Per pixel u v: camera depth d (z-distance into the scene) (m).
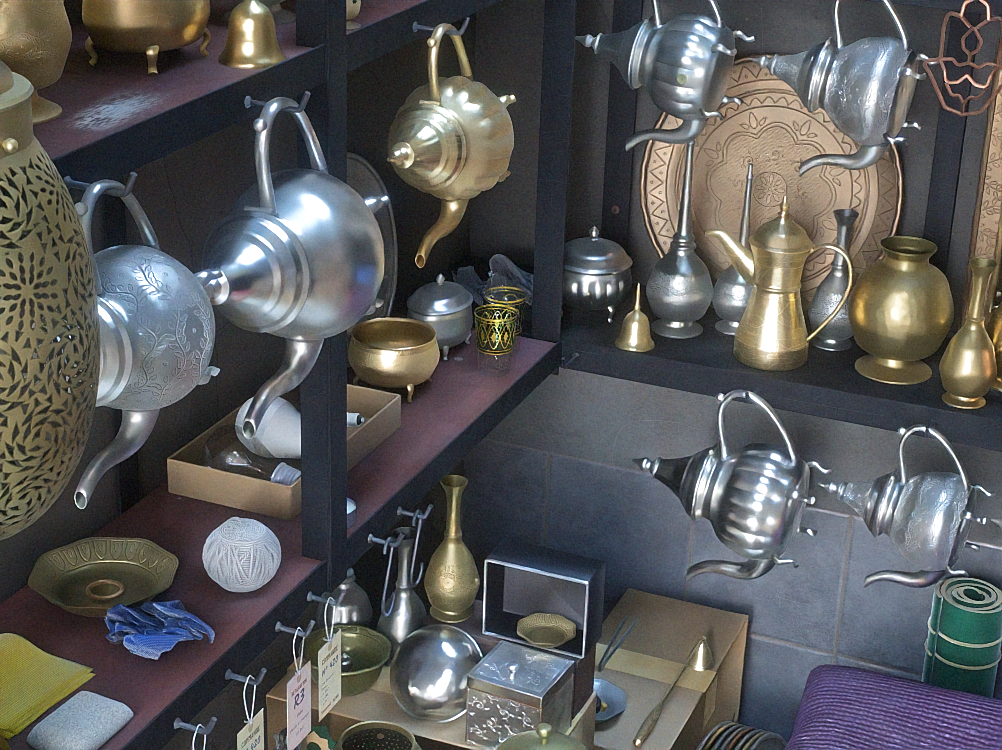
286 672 2.075
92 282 0.891
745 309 2.105
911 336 1.972
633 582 2.438
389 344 1.982
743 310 2.106
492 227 2.333
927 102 2.066
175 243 1.689
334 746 1.867
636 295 2.065
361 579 2.225
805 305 2.147
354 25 1.495
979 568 2.240
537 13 2.208
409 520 2.332
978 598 2.173
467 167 1.572
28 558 1.561
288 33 1.475
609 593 2.458
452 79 1.587
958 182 2.084
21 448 0.970
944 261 2.111
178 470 1.702
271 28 1.371
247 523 1.555
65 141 1.178
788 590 2.352
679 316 2.097
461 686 1.899
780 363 2.026
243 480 1.676
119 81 1.319
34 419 0.862
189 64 1.372
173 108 1.243
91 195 1.110
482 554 2.516
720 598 2.395
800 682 2.393
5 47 1.176
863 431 2.235
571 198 2.276
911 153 2.093
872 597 2.310
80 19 1.491
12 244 0.949
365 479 1.755
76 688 1.411
